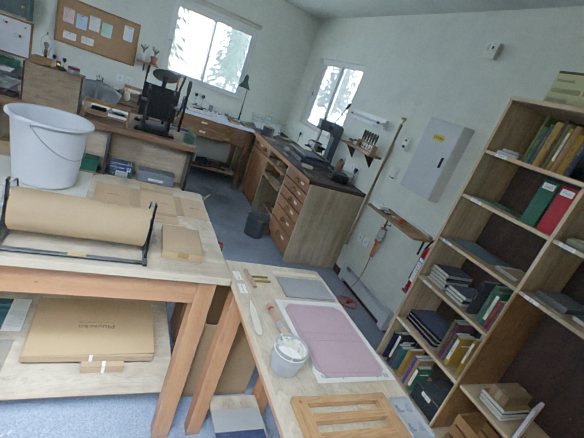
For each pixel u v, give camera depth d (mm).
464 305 2242
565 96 1886
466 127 2659
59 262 1144
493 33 2709
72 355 1572
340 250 3904
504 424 1922
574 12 2241
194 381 1892
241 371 1977
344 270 3692
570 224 1789
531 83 2392
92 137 2910
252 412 1713
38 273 1179
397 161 3374
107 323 1791
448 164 2753
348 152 4106
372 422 987
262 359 1060
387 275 3241
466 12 2966
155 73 2836
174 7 4703
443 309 2666
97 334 1710
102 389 1552
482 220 2460
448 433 2143
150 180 3057
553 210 1855
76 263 1165
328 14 4858
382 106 3708
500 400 1952
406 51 3528
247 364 1970
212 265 1432
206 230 1695
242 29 5073
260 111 5593
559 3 2276
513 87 2496
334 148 4255
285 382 1008
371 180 3662
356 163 3936
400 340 2586
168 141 2924
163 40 4772
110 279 1270
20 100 2538
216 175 5624
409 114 3341
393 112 3542
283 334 1068
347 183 3793
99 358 1620
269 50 5260
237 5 4885
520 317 2011
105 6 4429
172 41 4859
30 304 1834
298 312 1338
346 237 3854
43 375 1522
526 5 2462
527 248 2224
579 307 1866
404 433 967
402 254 3125
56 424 1585
